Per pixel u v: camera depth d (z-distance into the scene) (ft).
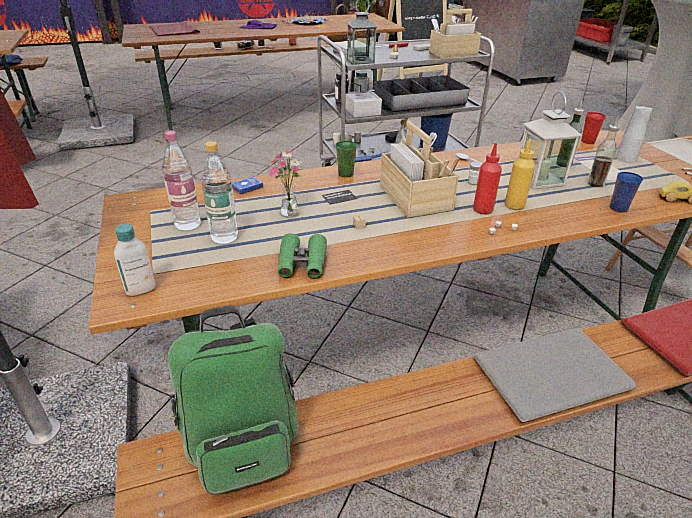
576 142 5.728
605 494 5.541
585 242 9.717
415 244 4.970
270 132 14.170
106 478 5.382
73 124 13.864
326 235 5.072
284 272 4.475
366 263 4.695
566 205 5.664
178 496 3.836
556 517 5.324
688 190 5.684
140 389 6.645
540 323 7.805
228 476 3.619
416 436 4.298
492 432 4.341
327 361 7.097
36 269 8.772
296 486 3.915
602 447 6.023
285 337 7.477
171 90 17.193
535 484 5.625
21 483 5.323
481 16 19.114
